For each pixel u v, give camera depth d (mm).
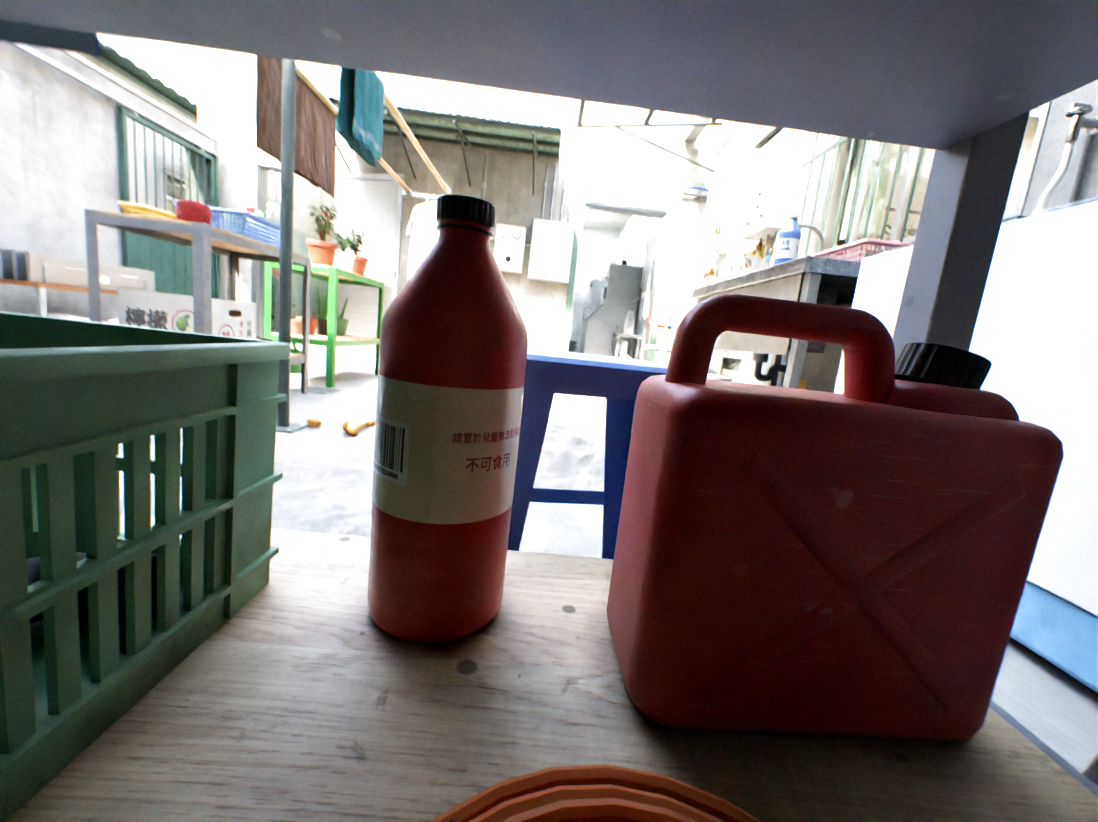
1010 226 892
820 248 2200
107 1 337
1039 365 814
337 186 5128
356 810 210
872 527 252
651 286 6222
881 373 287
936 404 269
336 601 360
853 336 284
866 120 381
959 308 409
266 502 356
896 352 447
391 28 331
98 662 226
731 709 265
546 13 297
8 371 165
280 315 1685
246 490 323
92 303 1677
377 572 325
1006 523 257
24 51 3159
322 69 4977
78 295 3748
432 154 5149
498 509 330
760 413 238
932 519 253
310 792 216
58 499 196
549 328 5503
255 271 5298
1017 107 340
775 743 273
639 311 6840
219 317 1818
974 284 406
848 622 261
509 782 211
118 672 235
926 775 263
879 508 250
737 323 278
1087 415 736
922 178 4008
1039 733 633
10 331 335
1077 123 1165
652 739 266
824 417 242
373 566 330
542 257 5227
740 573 251
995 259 915
